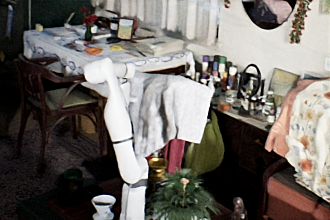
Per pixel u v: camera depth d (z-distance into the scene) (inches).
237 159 159.78
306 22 159.47
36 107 168.81
